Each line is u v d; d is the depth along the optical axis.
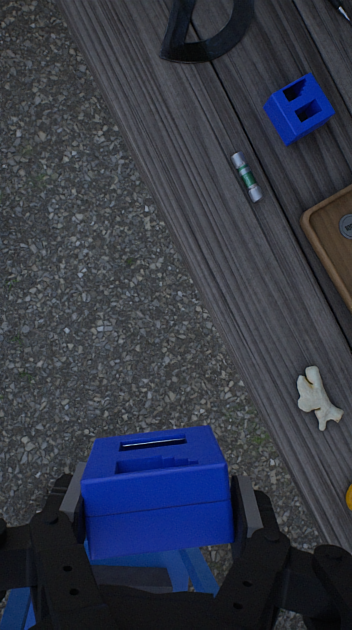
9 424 1.365
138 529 0.179
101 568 1.146
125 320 1.422
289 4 0.567
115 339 1.416
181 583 1.189
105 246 1.425
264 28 0.561
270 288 0.546
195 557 1.088
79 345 1.401
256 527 0.169
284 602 0.157
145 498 0.179
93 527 0.179
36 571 0.158
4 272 1.384
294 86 0.542
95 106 1.442
